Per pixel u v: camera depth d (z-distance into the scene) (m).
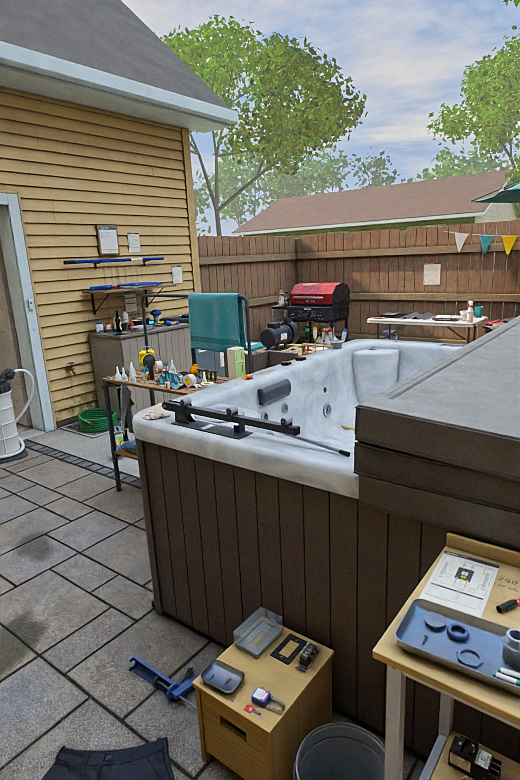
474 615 1.020
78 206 4.784
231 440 1.720
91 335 4.970
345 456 1.539
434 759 1.293
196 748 1.626
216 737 1.521
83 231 4.856
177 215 5.764
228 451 1.714
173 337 5.244
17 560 2.717
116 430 4.466
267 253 7.263
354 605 1.560
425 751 1.526
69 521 3.107
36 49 3.902
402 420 1.277
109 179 5.008
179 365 5.361
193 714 1.749
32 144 4.369
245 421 1.720
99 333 4.962
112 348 4.833
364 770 1.411
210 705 1.500
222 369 5.951
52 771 1.571
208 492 1.852
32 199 4.438
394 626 1.001
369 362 3.266
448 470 1.241
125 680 1.904
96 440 4.507
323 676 1.579
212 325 3.083
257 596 1.823
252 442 1.691
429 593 1.091
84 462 4.019
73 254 4.801
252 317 7.169
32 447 4.410
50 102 4.456
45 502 3.370
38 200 4.480
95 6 5.484
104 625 2.199
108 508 3.246
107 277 5.142
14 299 4.552
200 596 2.031
